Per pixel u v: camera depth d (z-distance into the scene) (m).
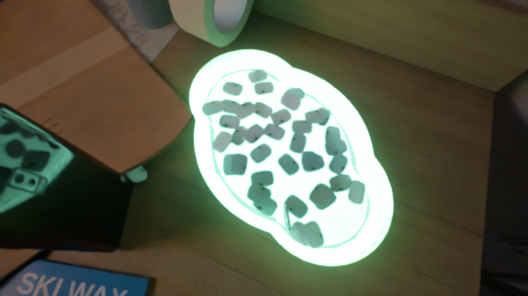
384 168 0.292
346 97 0.332
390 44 0.345
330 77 0.345
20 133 0.146
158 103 0.309
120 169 0.264
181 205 0.269
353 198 0.261
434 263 0.252
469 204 0.278
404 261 0.252
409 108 0.328
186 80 0.336
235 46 0.363
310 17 0.361
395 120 0.320
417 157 0.299
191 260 0.247
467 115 0.326
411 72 0.353
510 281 1.001
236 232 0.259
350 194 0.262
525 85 0.345
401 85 0.343
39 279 0.232
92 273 0.236
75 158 0.188
